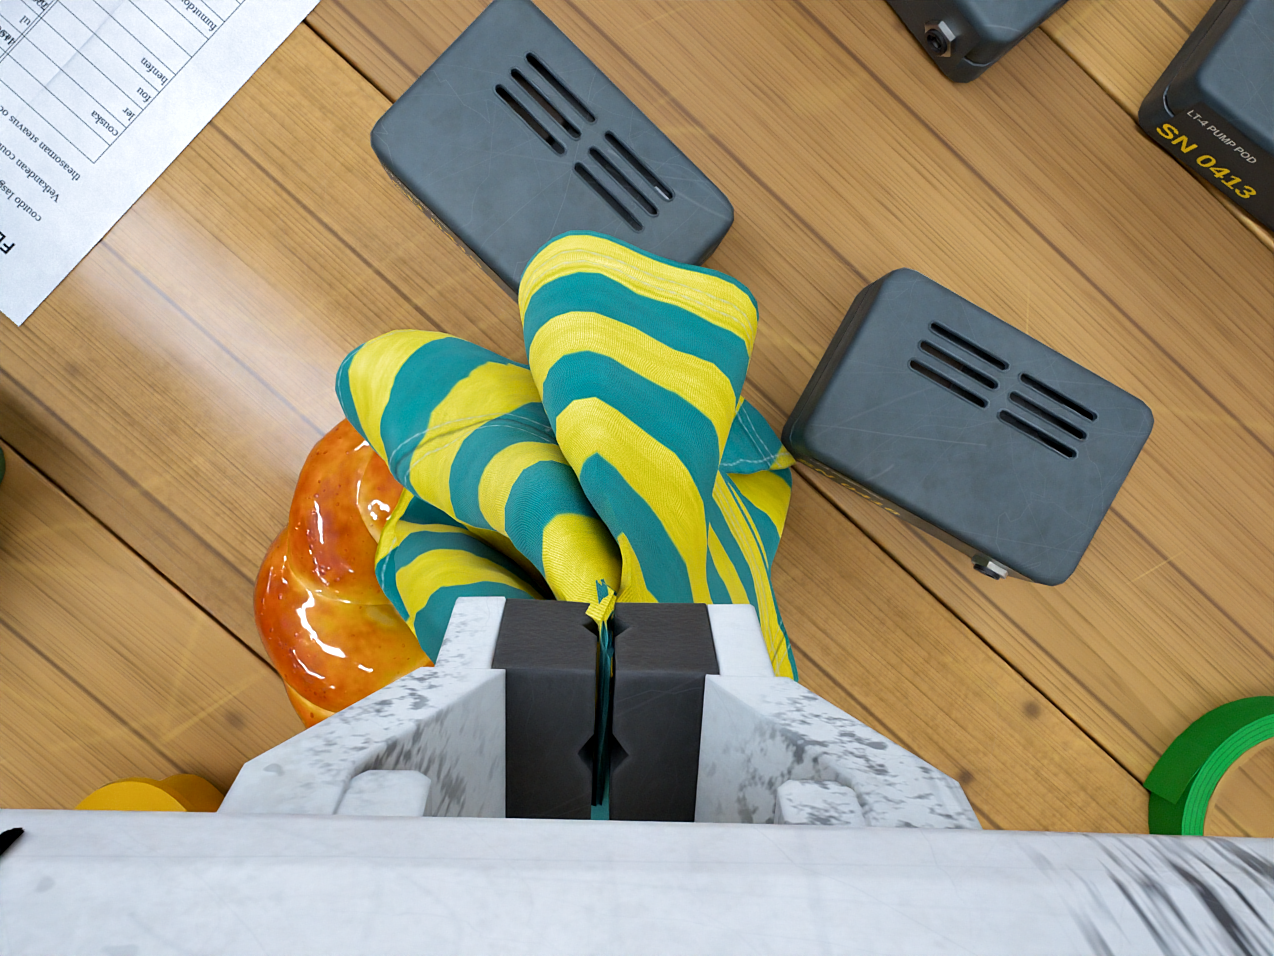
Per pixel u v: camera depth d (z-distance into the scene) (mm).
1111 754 343
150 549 321
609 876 53
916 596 336
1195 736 336
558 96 286
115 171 315
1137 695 341
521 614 101
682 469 157
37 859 53
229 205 319
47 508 318
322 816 58
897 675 336
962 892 53
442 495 184
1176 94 308
